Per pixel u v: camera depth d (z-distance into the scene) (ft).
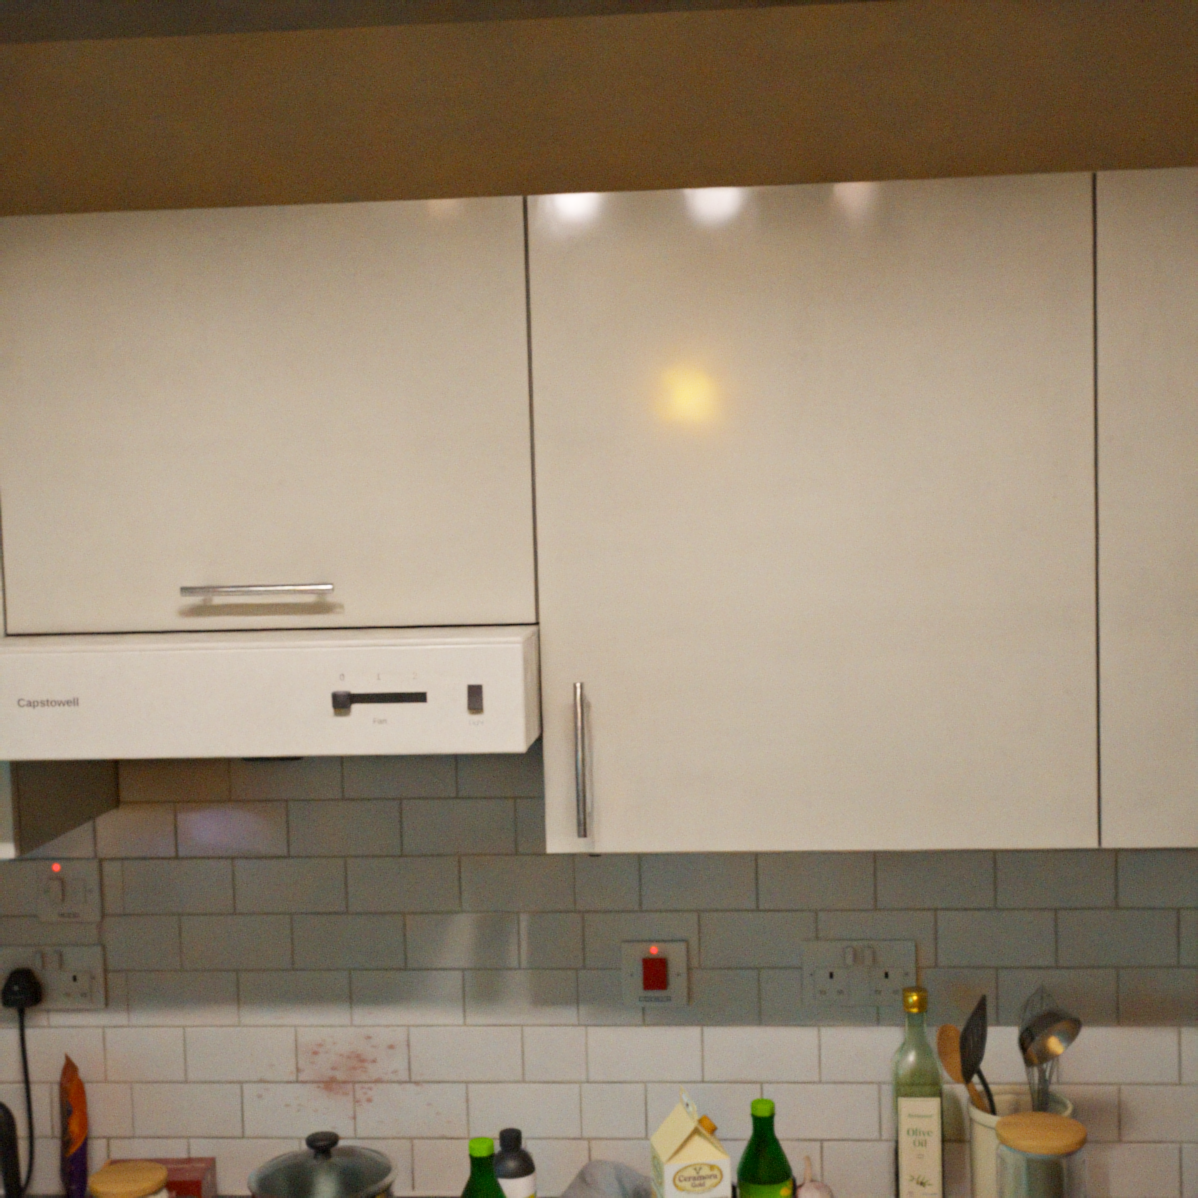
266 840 7.483
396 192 7.282
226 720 5.931
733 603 6.190
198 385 6.297
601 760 6.266
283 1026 7.531
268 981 7.523
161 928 7.547
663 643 6.220
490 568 6.253
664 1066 7.405
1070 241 6.014
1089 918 7.217
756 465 6.152
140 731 5.958
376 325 6.229
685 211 6.114
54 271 6.312
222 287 6.266
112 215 6.282
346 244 6.219
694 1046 7.389
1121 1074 7.249
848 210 6.068
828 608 6.164
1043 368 6.049
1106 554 6.073
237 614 6.340
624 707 6.246
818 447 6.130
